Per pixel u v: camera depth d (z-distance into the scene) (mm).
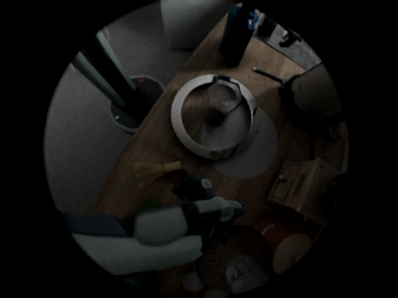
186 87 338
